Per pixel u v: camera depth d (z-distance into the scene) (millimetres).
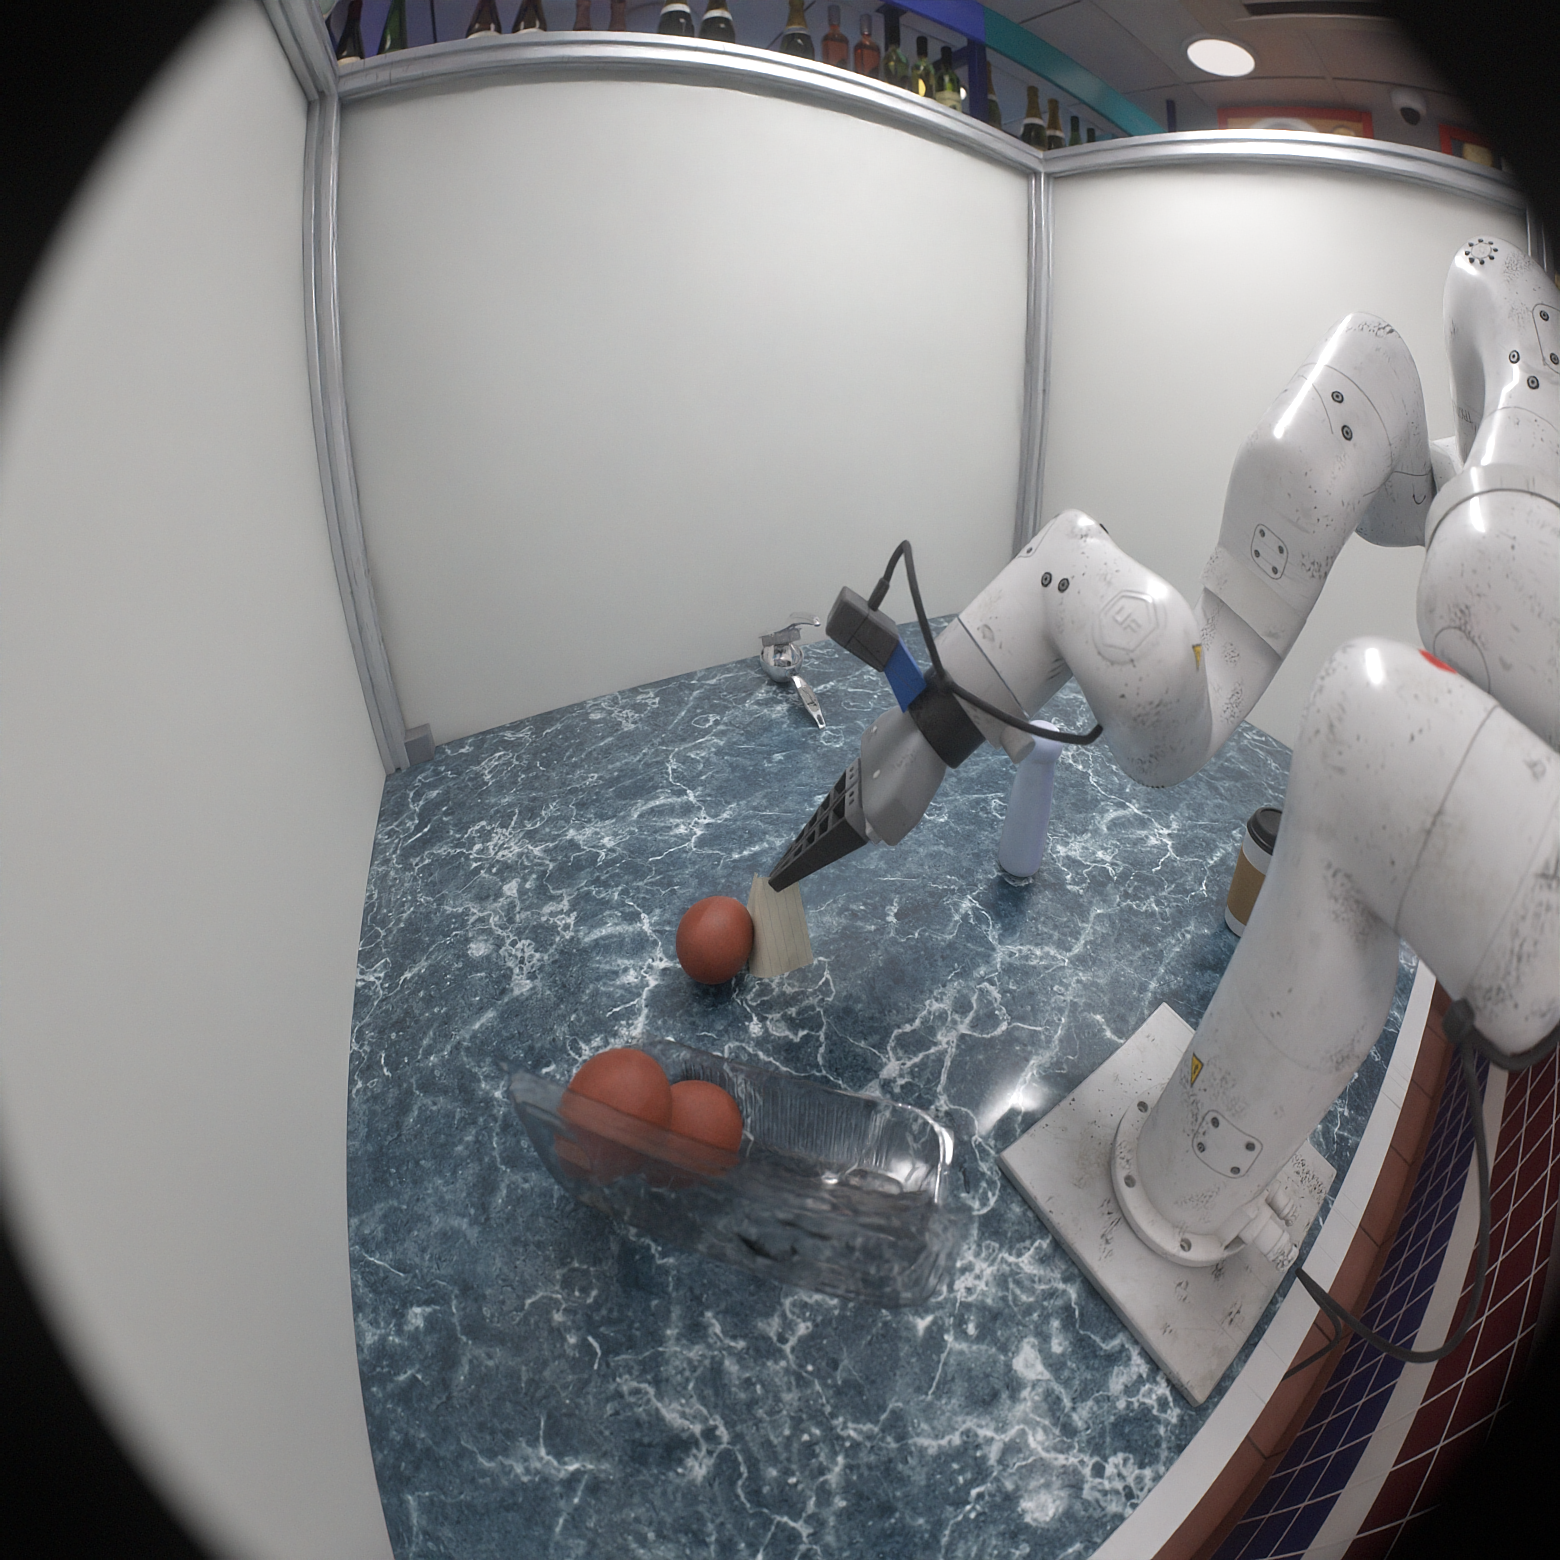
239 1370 115
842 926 528
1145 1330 236
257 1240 176
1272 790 685
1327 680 184
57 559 107
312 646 491
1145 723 274
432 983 459
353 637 642
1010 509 1171
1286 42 600
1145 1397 212
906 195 779
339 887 467
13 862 78
